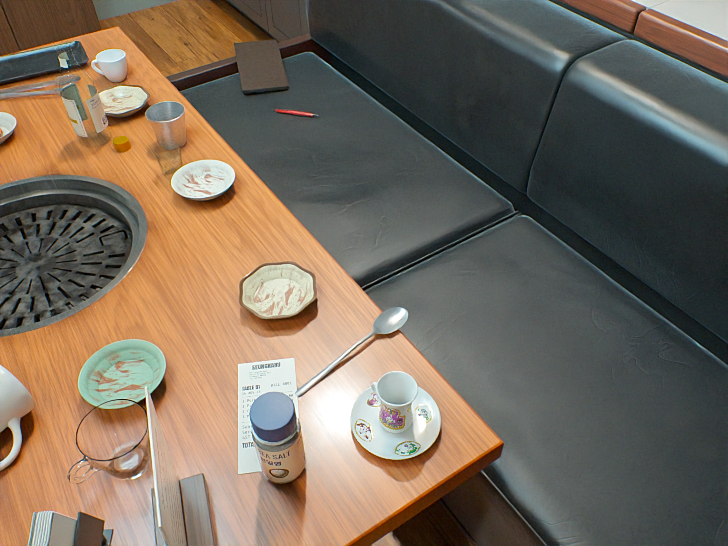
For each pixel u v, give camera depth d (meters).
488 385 1.228
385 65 1.861
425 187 1.649
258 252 1.090
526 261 1.460
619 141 1.305
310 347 0.948
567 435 1.149
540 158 1.482
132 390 0.891
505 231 1.535
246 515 0.773
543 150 1.469
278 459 0.746
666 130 1.221
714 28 1.336
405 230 1.539
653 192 1.277
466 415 0.865
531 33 1.448
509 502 1.090
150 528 0.764
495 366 1.257
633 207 1.321
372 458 0.822
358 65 1.981
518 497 1.084
